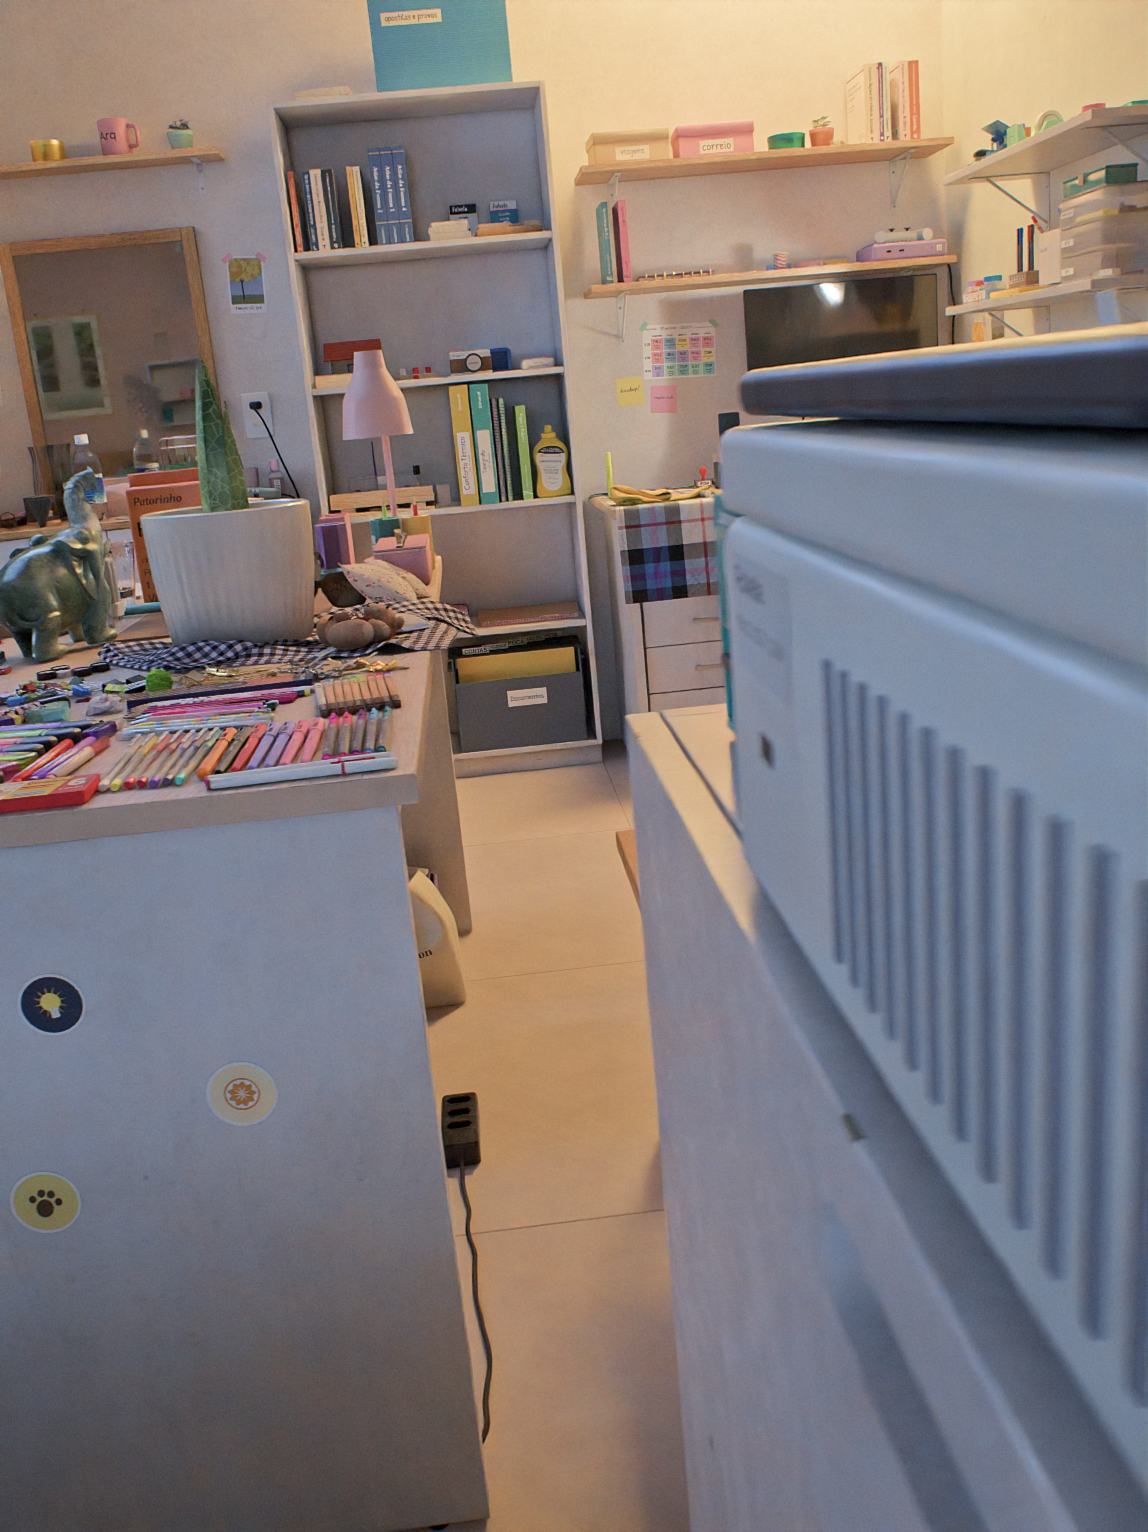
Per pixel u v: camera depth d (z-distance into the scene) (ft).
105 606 6.079
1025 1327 0.666
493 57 11.339
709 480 12.660
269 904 3.619
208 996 3.672
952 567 0.636
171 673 5.223
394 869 3.623
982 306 10.162
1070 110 9.925
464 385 11.789
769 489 1.004
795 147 11.844
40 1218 3.800
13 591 5.703
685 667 11.686
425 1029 3.754
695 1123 1.677
